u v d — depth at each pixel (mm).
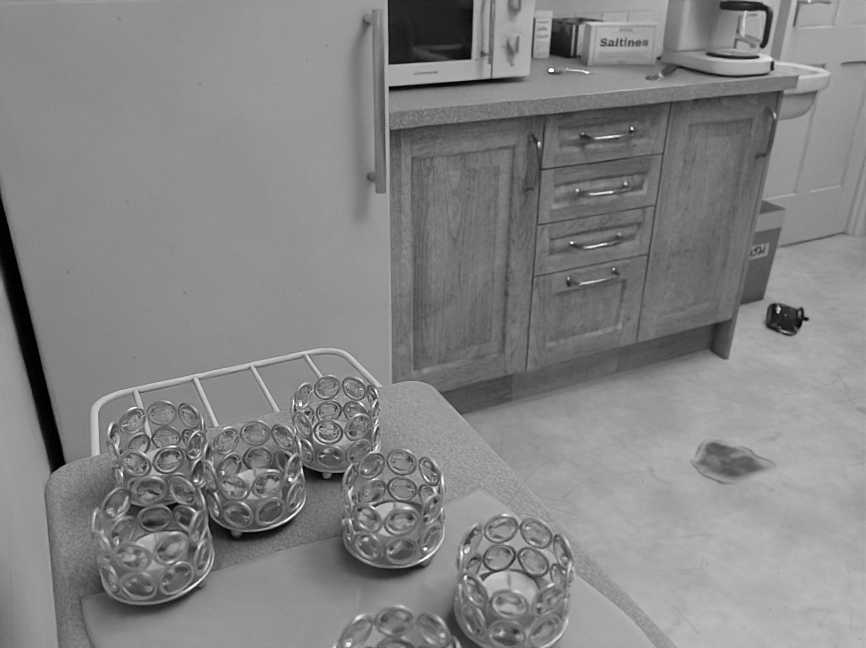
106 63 1317
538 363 2232
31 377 1608
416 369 2057
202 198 1481
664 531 1864
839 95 3302
